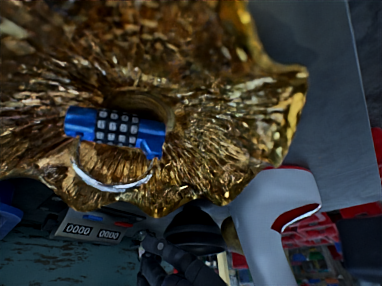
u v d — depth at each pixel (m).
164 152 0.183
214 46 0.079
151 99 0.134
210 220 0.313
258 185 0.228
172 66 0.110
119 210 0.357
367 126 0.184
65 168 0.168
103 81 0.121
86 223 0.327
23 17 0.077
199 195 0.204
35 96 0.118
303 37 0.116
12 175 0.140
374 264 0.076
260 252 0.211
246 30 0.057
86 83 0.121
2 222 0.249
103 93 0.129
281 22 0.110
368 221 0.086
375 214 2.197
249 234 0.223
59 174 0.169
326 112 0.167
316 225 2.516
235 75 0.097
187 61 0.102
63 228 0.308
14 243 0.363
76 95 0.128
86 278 0.422
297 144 0.204
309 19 0.109
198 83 0.117
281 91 0.100
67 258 0.413
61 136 0.149
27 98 0.116
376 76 1.054
